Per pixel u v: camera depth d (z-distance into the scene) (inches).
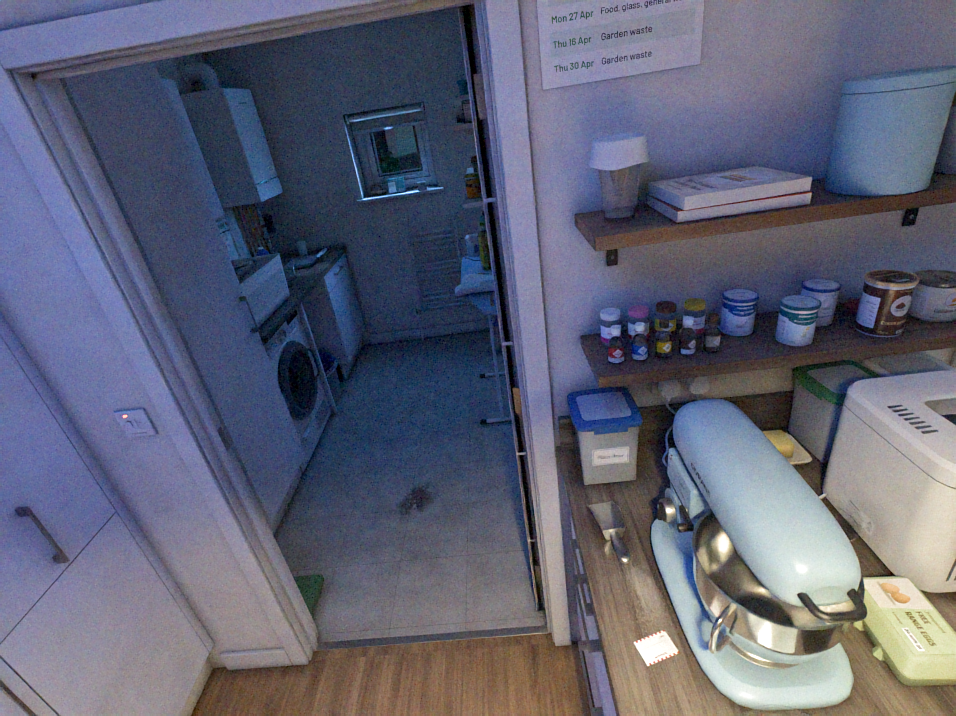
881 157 31.41
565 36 34.74
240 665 70.54
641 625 33.78
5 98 36.65
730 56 35.28
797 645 25.56
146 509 57.11
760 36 34.69
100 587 52.21
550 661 65.80
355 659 69.96
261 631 67.70
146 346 46.51
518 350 48.24
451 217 143.53
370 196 146.74
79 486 51.23
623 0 33.71
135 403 50.13
